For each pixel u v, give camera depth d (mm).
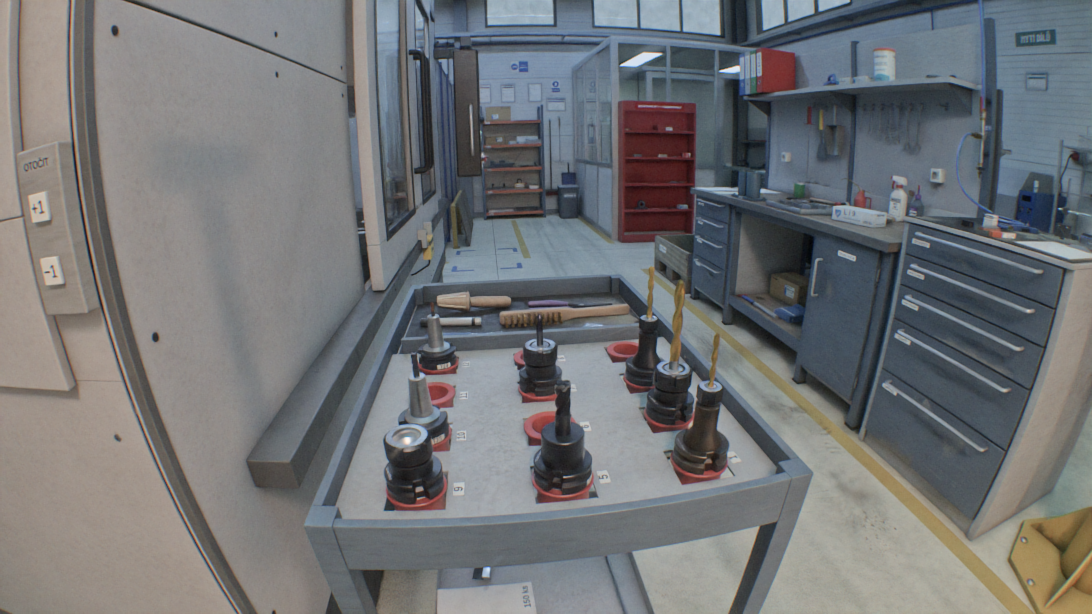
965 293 1193
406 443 480
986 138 1490
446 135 6320
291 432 627
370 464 527
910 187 2028
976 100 1508
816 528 1322
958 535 1119
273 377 680
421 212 2073
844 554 1188
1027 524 1025
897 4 3874
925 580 999
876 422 1629
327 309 968
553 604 1026
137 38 342
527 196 8107
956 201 1729
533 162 7945
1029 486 1059
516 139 7801
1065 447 1047
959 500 1149
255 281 643
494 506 463
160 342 407
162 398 399
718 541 1341
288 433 624
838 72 2452
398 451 443
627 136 5525
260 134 656
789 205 2362
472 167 2864
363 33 1075
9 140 263
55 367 331
